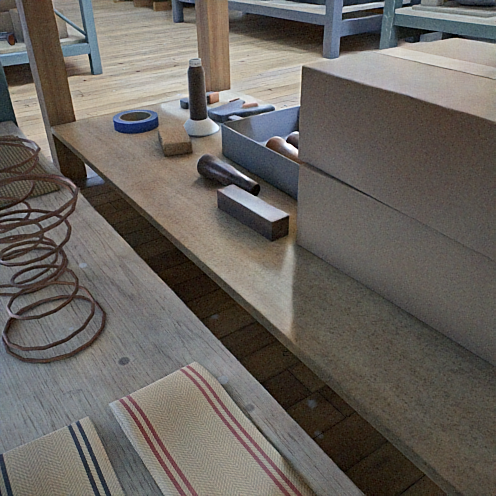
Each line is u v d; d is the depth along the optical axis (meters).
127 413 0.424
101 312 0.552
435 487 0.606
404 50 0.710
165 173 1.021
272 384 0.750
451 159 0.500
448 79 0.574
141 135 1.217
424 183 0.538
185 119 1.311
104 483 0.377
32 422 0.433
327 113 0.642
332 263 0.721
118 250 0.664
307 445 0.405
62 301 0.575
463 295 0.553
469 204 0.497
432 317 0.600
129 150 1.135
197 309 0.904
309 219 0.730
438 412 0.502
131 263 0.637
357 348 0.582
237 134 1.007
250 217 0.809
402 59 0.666
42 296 0.584
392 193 0.584
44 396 0.457
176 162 1.068
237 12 4.145
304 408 0.711
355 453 0.648
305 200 0.724
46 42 1.207
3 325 0.542
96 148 1.152
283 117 1.137
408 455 0.477
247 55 2.707
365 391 0.528
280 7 2.771
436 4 2.250
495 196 0.470
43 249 0.671
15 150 0.972
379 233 0.625
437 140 0.508
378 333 0.602
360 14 3.195
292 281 0.696
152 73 2.434
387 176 0.583
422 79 0.578
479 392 0.522
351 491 0.371
